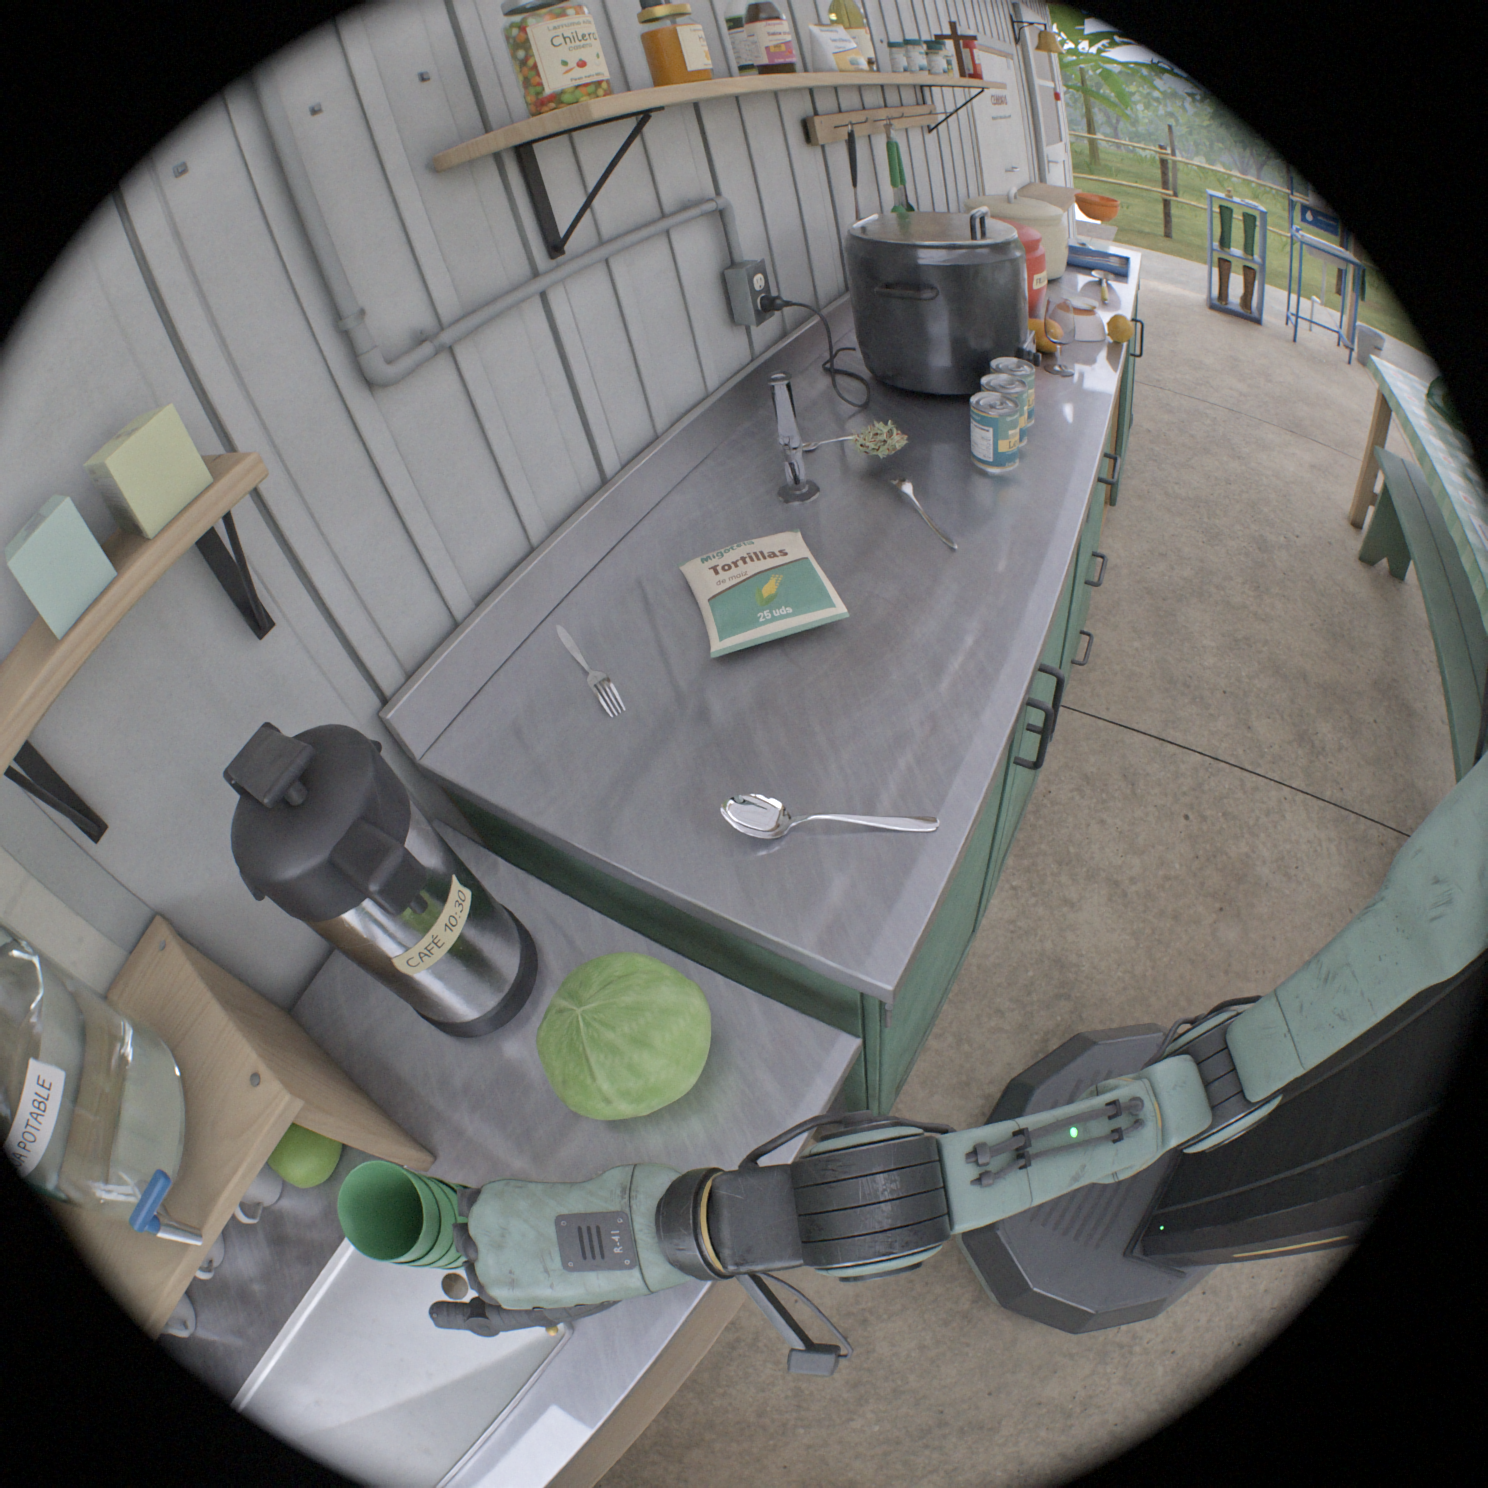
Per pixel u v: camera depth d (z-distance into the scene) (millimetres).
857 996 664
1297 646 1743
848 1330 1021
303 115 418
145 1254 348
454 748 854
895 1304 1038
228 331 489
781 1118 617
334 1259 551
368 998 772
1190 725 1679
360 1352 487
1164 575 2034
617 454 1031
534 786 791
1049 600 813
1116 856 1518
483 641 889
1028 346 1083
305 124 427
